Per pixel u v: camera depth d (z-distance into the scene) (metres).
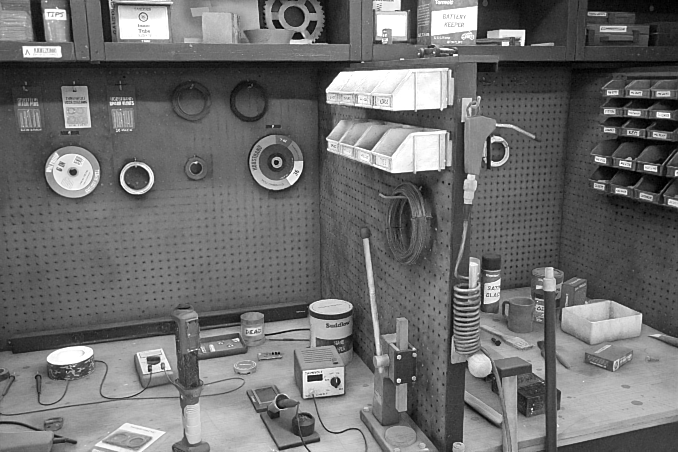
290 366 1.839
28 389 1.716
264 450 1.424
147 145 1.964
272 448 1.432
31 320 1.966
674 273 1.992
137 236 2.012
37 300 1.959
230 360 1.882
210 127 2.012
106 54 1.593
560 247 2.520
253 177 2.062
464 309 1.241
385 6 1.962
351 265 1.898
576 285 2.119
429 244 1.378
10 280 1.923
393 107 1.202
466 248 1.289
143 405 1.626
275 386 1.699
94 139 1.914
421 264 1.426
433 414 1.427
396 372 1.355
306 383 1.630
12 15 1.546
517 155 2.380
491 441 1.452
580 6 1.979
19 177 1.872
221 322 2.117
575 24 1.987
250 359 1.887
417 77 1.205
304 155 2.125
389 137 1.316
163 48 1.632
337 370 1.640
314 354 1.707
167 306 2.089
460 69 1.202
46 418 1.567
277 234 2.154
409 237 1.477
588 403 1.616
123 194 1.972
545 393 1.449
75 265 1.972
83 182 1.905
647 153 1.930
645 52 2.091
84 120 1.882
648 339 2.005
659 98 1.864
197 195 2.063
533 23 2.179
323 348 1.745
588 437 1.515
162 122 1.964
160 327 2.055
